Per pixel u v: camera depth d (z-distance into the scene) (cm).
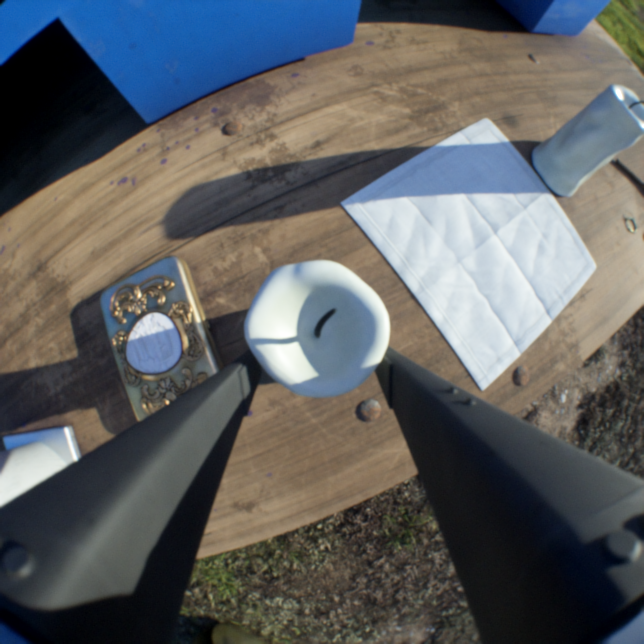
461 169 22.3
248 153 22.1
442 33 23.4
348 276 10.3
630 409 80.3
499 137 22.7
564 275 22.1
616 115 12.6
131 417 20.9
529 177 22.5
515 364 21.7
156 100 18.3
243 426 21.1
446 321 21.7
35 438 19.4
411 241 21.9
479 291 21.8
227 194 21.9
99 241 21.5
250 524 20.7
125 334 19.3
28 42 22.9
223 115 22.2
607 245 22.6
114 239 21.5
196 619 73.1
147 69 15.0
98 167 21.8
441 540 76.7
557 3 16.3
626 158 23.4
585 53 24.5
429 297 21.7
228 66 18.6
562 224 22.4
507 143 22.7
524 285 22.0
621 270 22.5
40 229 21.4
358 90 22.6
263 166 22.0
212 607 72.2
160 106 19.2
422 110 22.7
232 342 21.3
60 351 20.9
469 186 22.3
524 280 22.0
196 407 6.6
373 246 21.9
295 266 10.4
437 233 21.9
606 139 14.6
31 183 21.6
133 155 21.9
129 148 22.0
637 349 80.3
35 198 21.5
